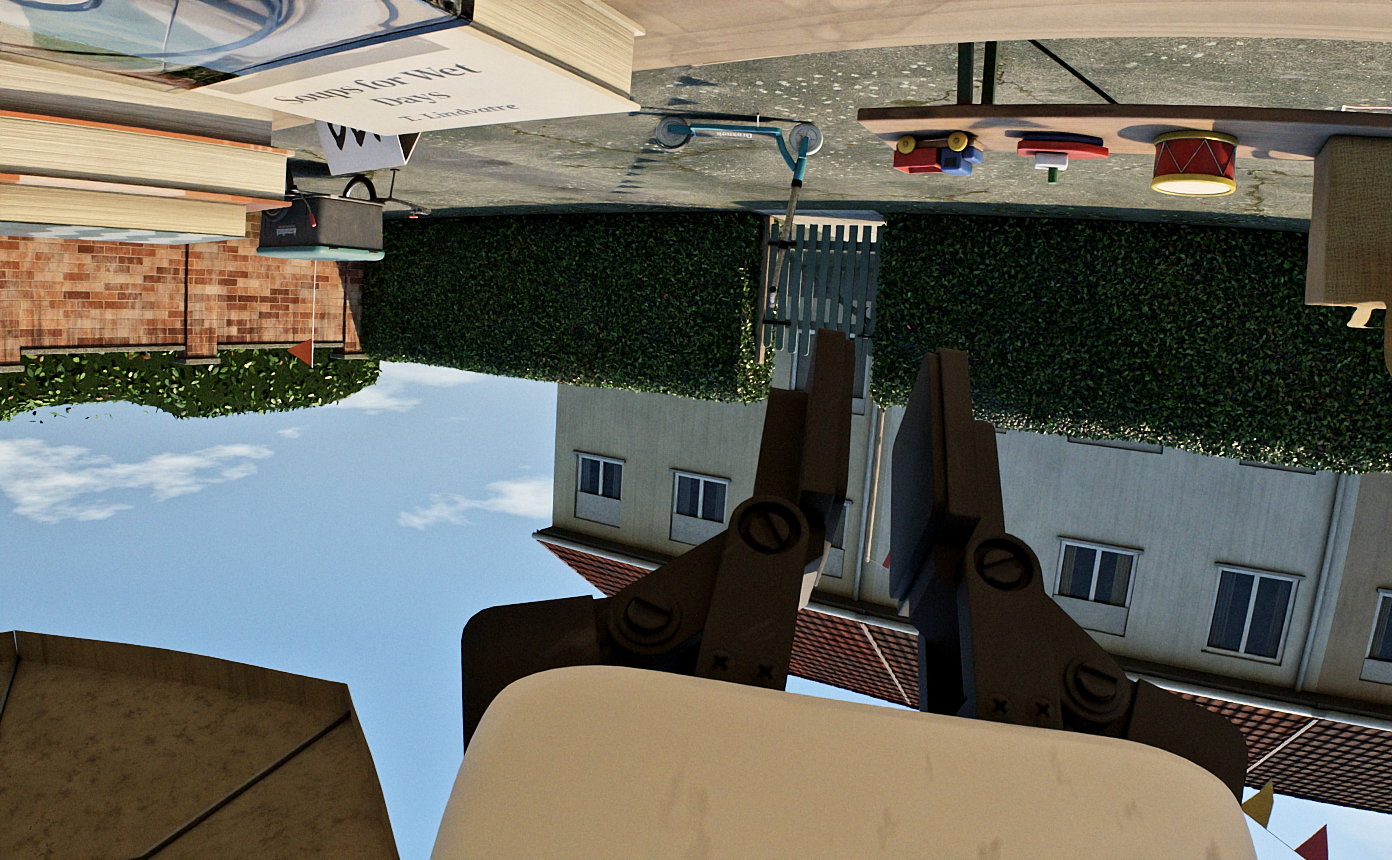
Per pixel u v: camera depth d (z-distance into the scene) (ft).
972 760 0.288
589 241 23.635
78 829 5.733
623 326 23.421
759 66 8.592
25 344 19.322
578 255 23.921
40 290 19.499
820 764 0.284
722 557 0.373
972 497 0.394
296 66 0.852
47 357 21.125
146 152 1.153
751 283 21.545
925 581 0.411
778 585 0.364
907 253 18.960
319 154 15.196
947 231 18.518
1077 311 17.171
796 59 8.241
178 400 25.130
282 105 1.041
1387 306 3.527
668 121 11.146
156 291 22.560
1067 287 17.227
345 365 31.103
